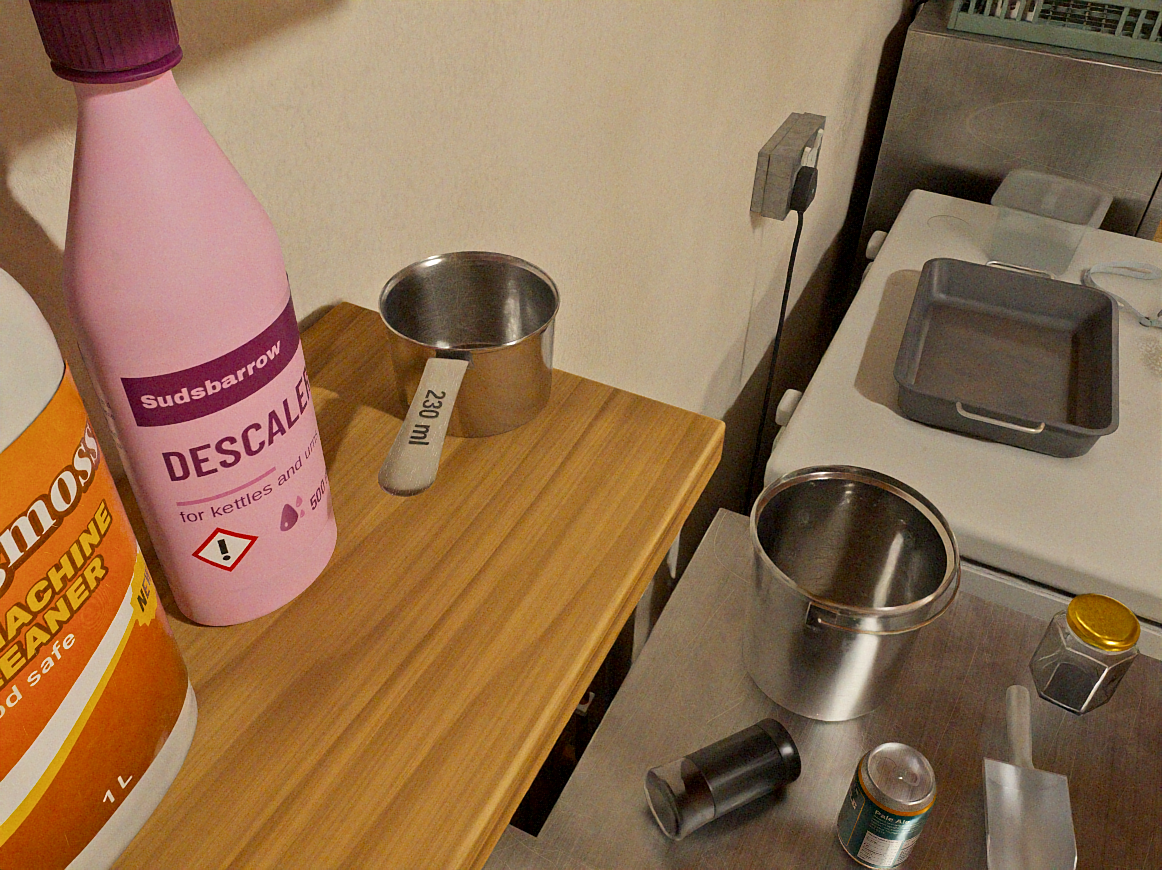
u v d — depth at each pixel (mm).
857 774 829
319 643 357
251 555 342
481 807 310
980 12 1739
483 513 408
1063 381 1363
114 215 262
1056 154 1729
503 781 317
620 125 807
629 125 825
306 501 353
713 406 1451
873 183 1908
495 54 597
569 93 704
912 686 1016
